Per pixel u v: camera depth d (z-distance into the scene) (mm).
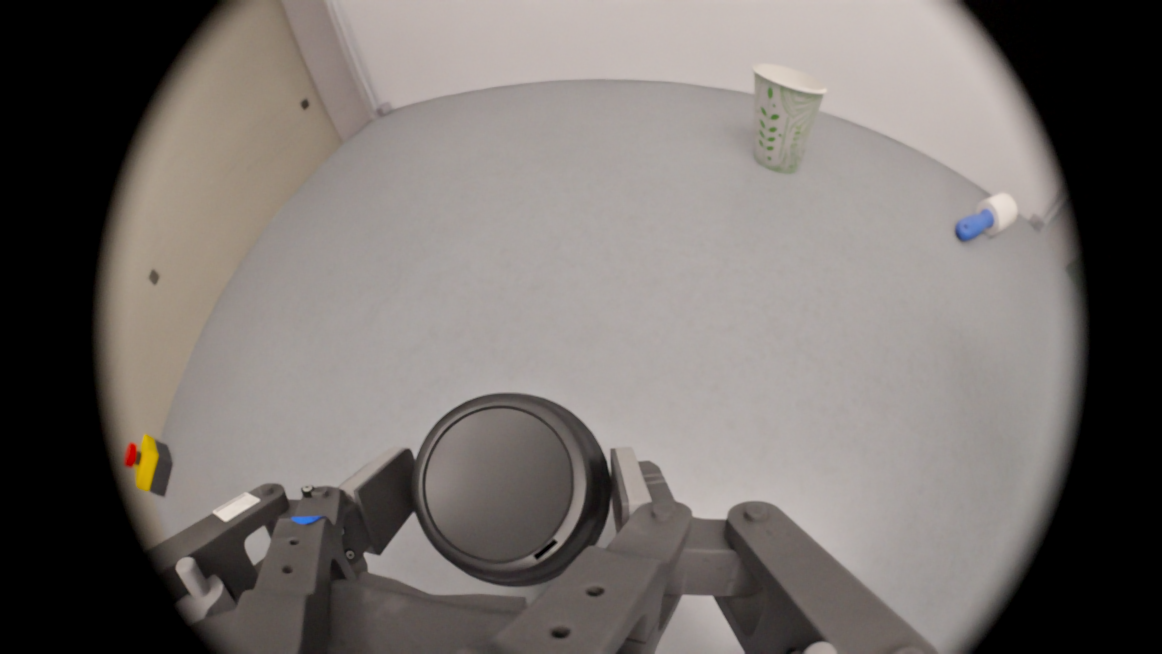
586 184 337
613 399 218
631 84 492
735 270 260
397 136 519
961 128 267
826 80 368
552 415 104
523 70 529
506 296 272
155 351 444
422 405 230
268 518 51
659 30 407
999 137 215
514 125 443
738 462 187
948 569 103
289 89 708
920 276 235
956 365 183
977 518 112
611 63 484
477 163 394
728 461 188
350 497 72
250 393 256
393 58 517
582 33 443
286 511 59
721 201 304
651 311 249
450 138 457
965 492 129
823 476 172
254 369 273
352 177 462
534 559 81
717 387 213
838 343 216
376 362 255
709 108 420
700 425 202
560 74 524
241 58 434
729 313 240
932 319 210
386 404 234
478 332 257
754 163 336
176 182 412
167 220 421
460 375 240
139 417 364
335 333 279
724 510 174
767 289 247
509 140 417
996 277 216
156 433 427
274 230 444
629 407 214
